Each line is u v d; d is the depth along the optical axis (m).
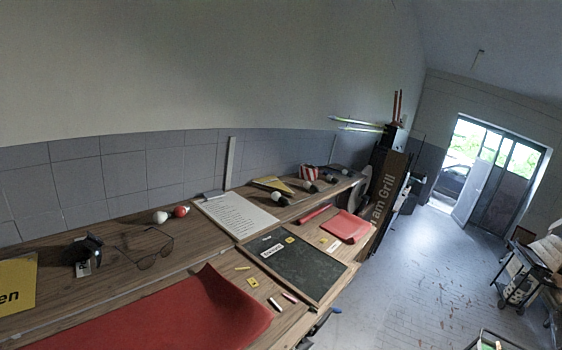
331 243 1.449
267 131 1.084
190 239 0.646
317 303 0.939
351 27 1.293
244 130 0.965
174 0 0.506
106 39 0.424
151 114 0.627
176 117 0.702
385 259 3.004
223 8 0.637
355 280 2.518
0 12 0.206
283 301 0.940
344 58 1.379
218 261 1.101
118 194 0.625
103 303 0.675
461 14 1.885
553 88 2.182
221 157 0.925
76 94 0.426
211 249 0.628
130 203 0.671
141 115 0.602
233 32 0.715
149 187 0.712
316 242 1.432
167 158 0.729
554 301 1.827
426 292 2.397
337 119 1.526
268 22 0.806
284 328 0.804
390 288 2.436
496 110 3.738
